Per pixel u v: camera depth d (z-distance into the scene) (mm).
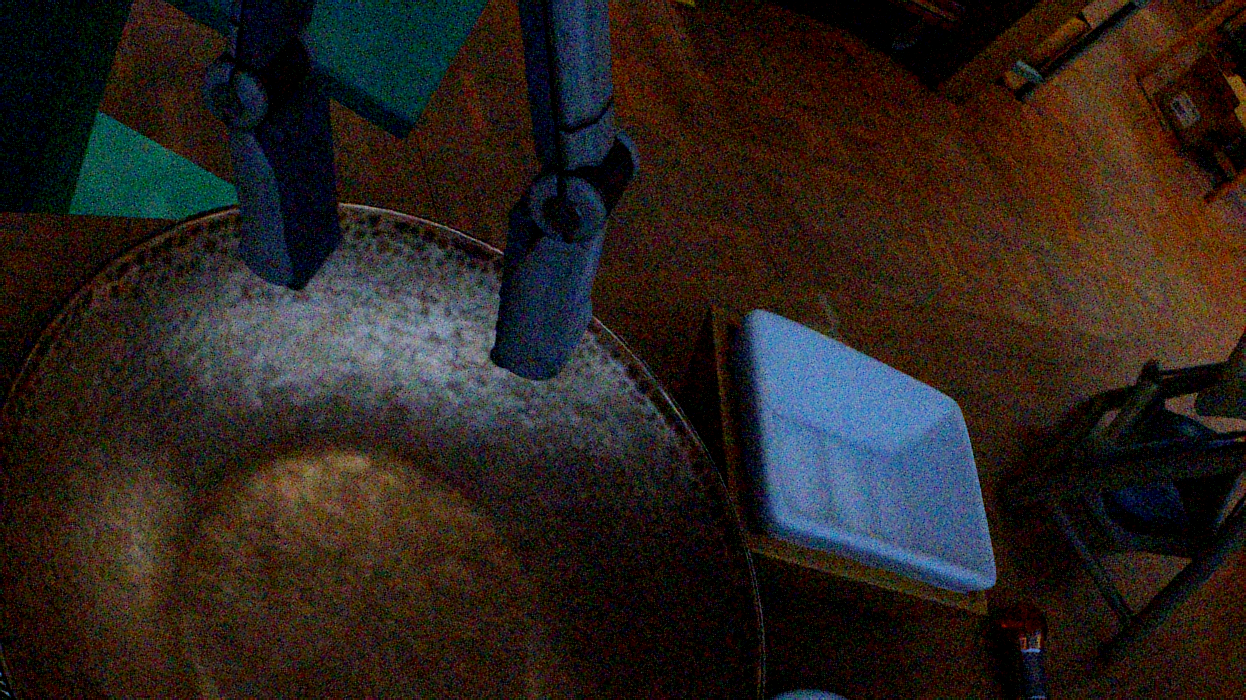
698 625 323
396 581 289
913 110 2404
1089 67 3645
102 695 210
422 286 299
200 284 249
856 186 2063
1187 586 492
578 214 147
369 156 1262
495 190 1392
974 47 2430
